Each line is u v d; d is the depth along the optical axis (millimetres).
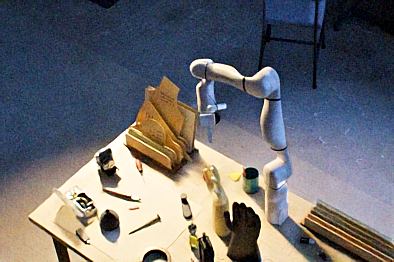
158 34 5878
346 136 5055
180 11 6059
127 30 5931
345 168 4868
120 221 3528
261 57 5338
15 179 4947
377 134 5053
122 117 5284
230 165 3727
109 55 5739
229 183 3650
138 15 6052
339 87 5376
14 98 5471
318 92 5353
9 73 5658
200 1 6135
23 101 5445
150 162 3767
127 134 3783
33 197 4837
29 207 4783
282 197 3358
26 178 4948
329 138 5051
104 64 5672
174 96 3662
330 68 5516
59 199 3636
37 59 5750
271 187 3310
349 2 6029
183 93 5416
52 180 4925
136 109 5330
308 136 5073
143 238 3456
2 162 5054
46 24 6035
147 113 3794
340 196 4716
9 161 5057
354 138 5039
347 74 5463
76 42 5863
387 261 3258
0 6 6228
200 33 5860
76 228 3513
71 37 5908
